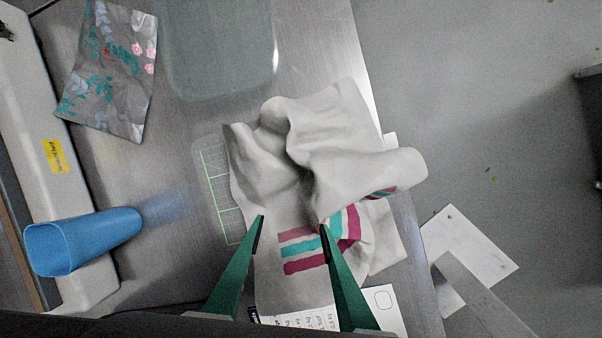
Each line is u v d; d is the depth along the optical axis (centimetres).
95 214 27.6
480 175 103.5
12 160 28.4
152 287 34.4
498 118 99.4
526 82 95.8
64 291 29.5
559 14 90.9
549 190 99.0
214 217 30.5
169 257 33.1
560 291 103.0
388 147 30.0
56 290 29.4
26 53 30.0
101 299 31.2
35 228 24.8
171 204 31.9
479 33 96.9
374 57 106.1
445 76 101.3
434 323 31.7
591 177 95.5
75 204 31.1
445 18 98.6
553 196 99.0
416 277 26.5
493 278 106.7
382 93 107.3
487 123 100.4
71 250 23.5
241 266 9.0
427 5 99.3
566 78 93.0
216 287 7.8
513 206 102.5
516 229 103.4
